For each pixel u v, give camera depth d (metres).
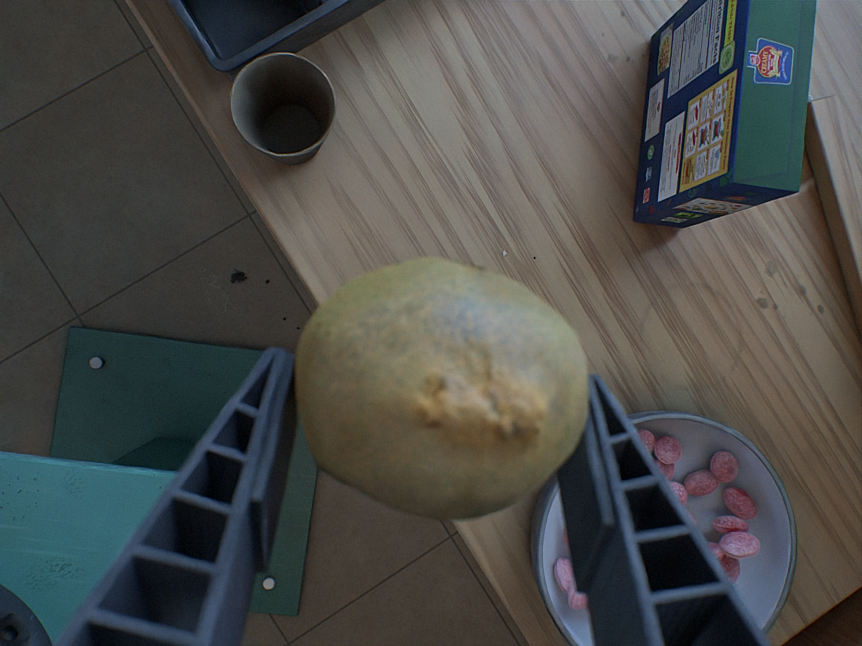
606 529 0.106
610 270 0.491
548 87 0.489
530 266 0.485
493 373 0.097
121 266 1.129
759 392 0.501
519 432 0.096
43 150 1.120
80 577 0.437
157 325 1.133
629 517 0.105
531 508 0.482
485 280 0.109
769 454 0.501
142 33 1.140
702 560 0.101
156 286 1.134
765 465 0.456
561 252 0.488
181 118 1.144
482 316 0.100
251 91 0.428
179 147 1.143
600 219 0.491
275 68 0.422
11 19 1.118
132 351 1.115
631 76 0.496
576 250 0.489
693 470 0.487
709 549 0.102
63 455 1.100
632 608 0.096
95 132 1.129
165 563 0.092
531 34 0.489
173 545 0.104
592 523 0.110
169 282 1.137
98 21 1.133
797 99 0.369
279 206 0.467
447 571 1.176
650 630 0.091
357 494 1.162
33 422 1.110
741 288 0.502
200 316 1.141
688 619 0.099
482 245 0.482
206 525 0.102
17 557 0.434
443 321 0.099
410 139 0.478
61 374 1.116
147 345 1.117
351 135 0.474
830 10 0.514
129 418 1.112
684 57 0.438
